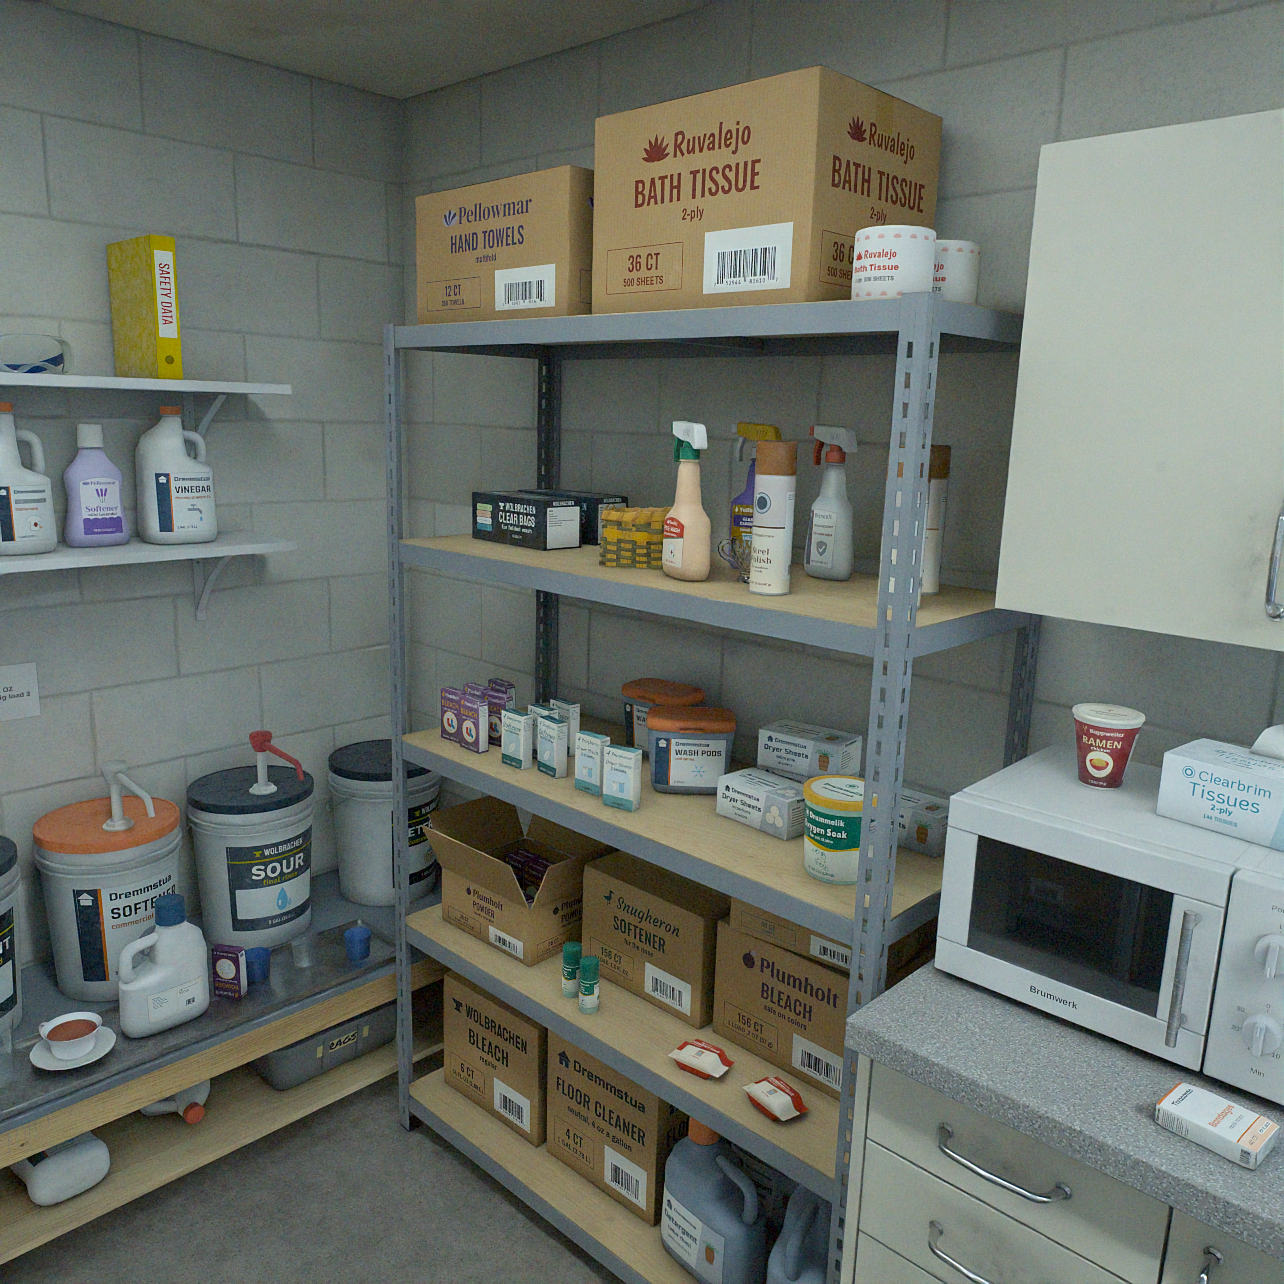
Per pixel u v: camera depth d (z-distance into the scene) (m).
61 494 2.319
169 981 2.170
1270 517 1.231
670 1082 1.866
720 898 2.057
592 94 2.288
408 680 3.061
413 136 2.730
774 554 1.675
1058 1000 1.376
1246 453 1.239
